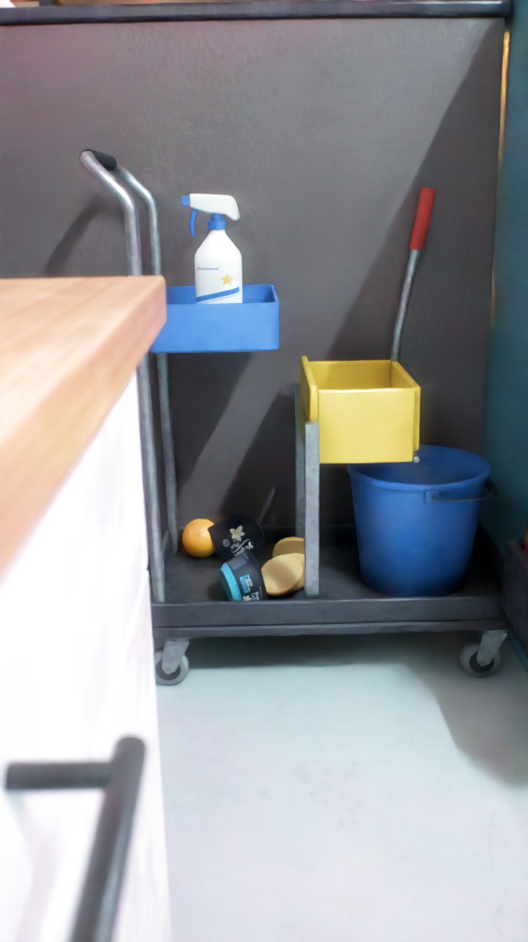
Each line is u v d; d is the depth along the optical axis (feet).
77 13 5.353
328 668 5.557
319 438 4.983
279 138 5.630
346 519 6.421
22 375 0.846
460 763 4.600
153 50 5.461
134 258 4.548
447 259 5.875
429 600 5.109
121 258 5.841
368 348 6.048
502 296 5.862
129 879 1.657
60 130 5.594
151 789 2.030
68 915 1.128
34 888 0.963
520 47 5.311
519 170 5.414
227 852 4.003
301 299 5.941
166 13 5.362
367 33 5.450
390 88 5.549
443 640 5.875
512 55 5.477
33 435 0.723
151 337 1.596
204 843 4.062
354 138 5.637
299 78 5.524
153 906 2.008
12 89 5.514
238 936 3.537
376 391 4.907
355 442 4.993
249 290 5.650
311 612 5.119
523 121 5.303
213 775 4.545
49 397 0.789
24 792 0.863
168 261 5.852
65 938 1.106
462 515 5.254
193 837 4.102
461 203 5.768
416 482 5.956
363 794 4.378
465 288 5.935
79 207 5.739
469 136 5.643
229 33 5.438
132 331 1.341
